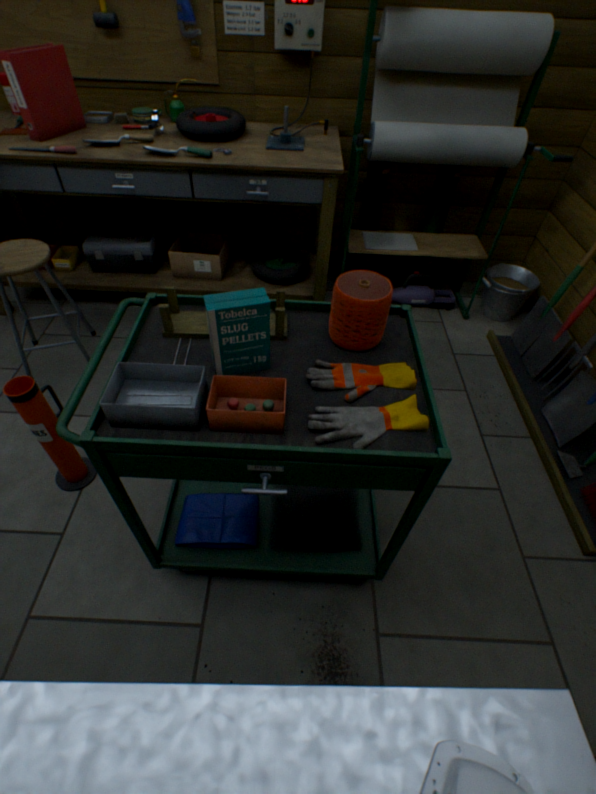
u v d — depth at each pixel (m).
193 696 0.647
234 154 1.901
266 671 1.330
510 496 1.781
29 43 2.030
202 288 2.412
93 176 1.904
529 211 2.551
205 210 2.625
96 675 1.310
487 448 1.949
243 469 0.918
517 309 2.544
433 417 0.940
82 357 2.285
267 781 0.585
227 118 2.089
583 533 1.624
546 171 2.381
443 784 0.580
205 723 0.626
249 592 1.489
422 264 2.693
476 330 2.549
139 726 0.621
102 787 0.576
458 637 1.411
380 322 1.045
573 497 1.773
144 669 1.324
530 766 0.603
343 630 1.416
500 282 2.588
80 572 1.519
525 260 2.770
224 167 1.827
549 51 1.847
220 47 2.028
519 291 2.399
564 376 2.278
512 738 0.624
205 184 1.910
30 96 1.825
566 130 2.228
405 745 0.615
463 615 1.458
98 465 0.926
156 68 2.084
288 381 1.029
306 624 1.425
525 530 1.679
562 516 1.725
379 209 2.464
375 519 1.503
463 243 2.411
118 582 1.499
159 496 1.733
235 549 1.443
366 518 1.535
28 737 0.609
